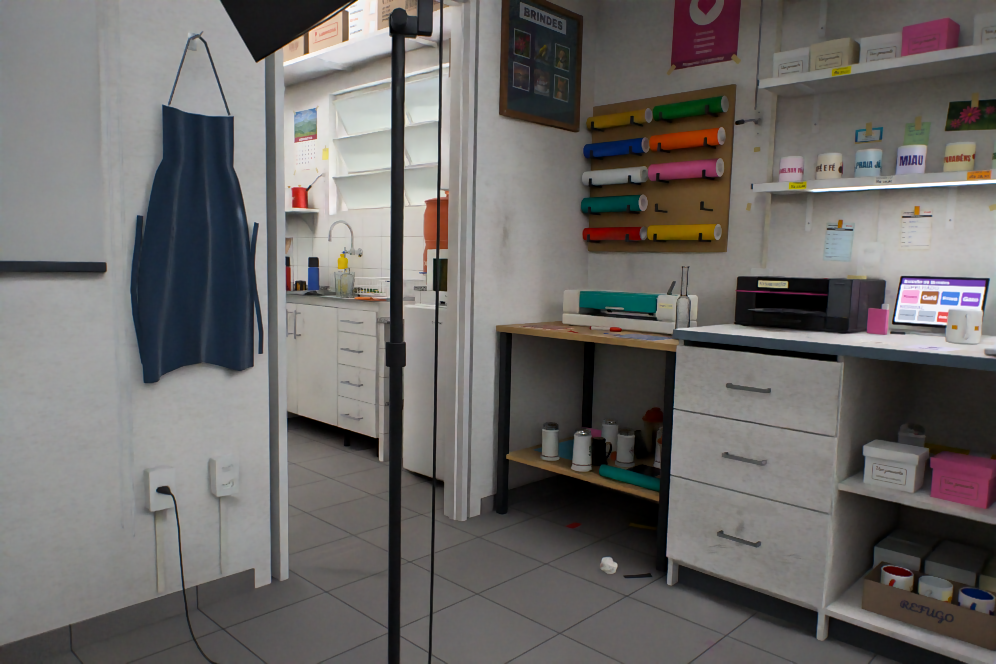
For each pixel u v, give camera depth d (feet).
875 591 6.698
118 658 6.255
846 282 7.595
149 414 6.690
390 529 4.121
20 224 5.771
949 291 7.514
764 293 8.220
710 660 6.436
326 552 8.607
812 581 6.783
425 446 11.243
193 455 7.025
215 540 7.268
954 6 7.703
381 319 12.172
